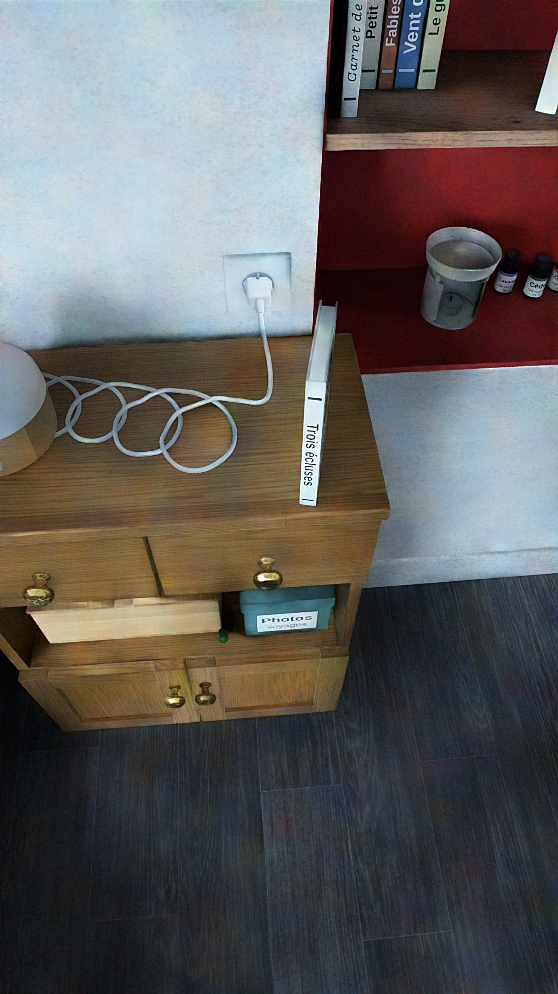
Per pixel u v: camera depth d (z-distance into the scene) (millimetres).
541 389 998
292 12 570
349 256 1054
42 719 1276
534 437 1092
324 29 582
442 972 1037
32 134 635
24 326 821
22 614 982
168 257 761
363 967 1041
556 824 1170
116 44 578
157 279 784
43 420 688
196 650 1015
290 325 858
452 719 1283
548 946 1057
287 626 1014
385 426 1037
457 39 807
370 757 1240
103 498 689
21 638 970
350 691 1316
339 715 1287
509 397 1007
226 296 802
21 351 685
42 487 697
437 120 695
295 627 1019
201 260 768
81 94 609
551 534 1360
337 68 691
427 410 1015
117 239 736
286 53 597
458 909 1090
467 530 1317
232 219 729
